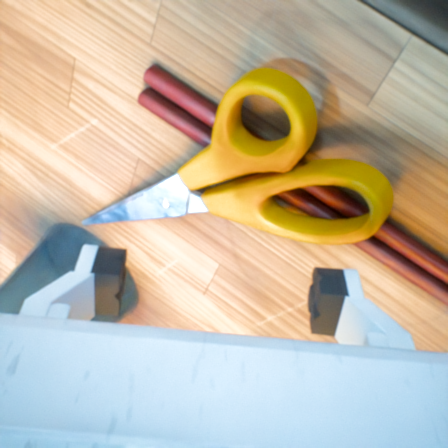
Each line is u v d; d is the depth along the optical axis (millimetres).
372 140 239
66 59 301
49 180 370
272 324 340
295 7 223
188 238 334
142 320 411
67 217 384
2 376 157
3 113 354
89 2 272
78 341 169
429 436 155
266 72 228
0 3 302
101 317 438
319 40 226
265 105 256
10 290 490
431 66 210
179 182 292
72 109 321
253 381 163
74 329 173
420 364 174
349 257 281
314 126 233
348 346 178
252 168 254
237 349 172
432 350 289
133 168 323
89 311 213
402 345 190
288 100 222
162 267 363
